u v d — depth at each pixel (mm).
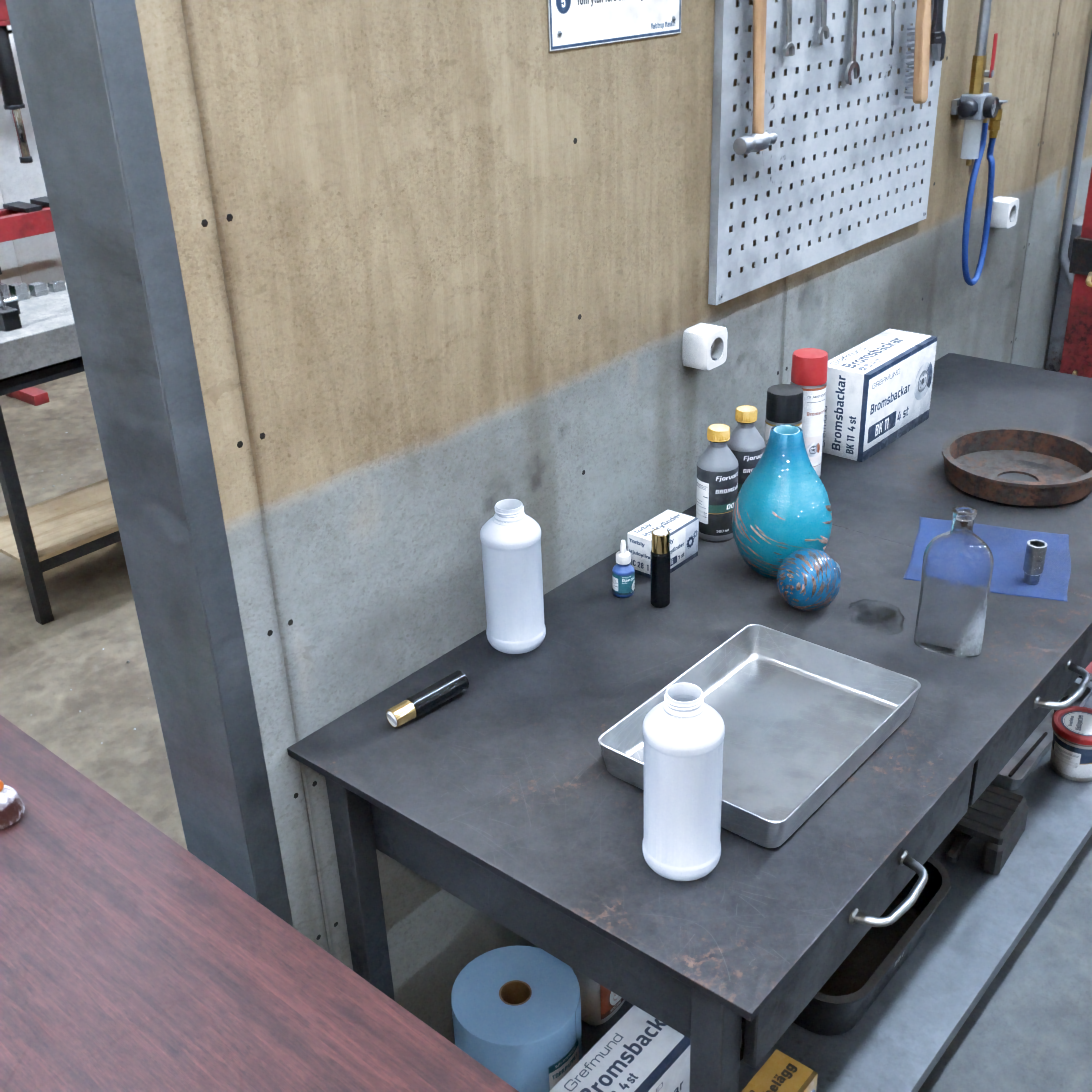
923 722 1586
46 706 3335
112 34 1158
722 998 1193
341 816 1620
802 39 2045
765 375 2285
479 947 2062
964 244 2723
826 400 2353
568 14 1623
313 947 1444
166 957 1438
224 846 1624
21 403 5588
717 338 2051
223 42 1252
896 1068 1958
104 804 1700
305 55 1331
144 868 1579
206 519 1392
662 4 1765
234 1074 1286
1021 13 2729
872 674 1624
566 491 1906
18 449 5071
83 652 3584
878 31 2231
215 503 1395
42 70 1227
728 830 1408
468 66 1516
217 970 1417
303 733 1607
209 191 1285
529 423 1793
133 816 1674
